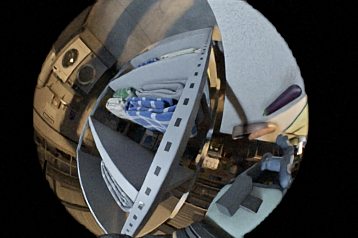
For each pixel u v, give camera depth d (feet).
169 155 0.356
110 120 7.034
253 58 0.344
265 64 0.291
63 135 2.896
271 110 0.485
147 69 1.133
